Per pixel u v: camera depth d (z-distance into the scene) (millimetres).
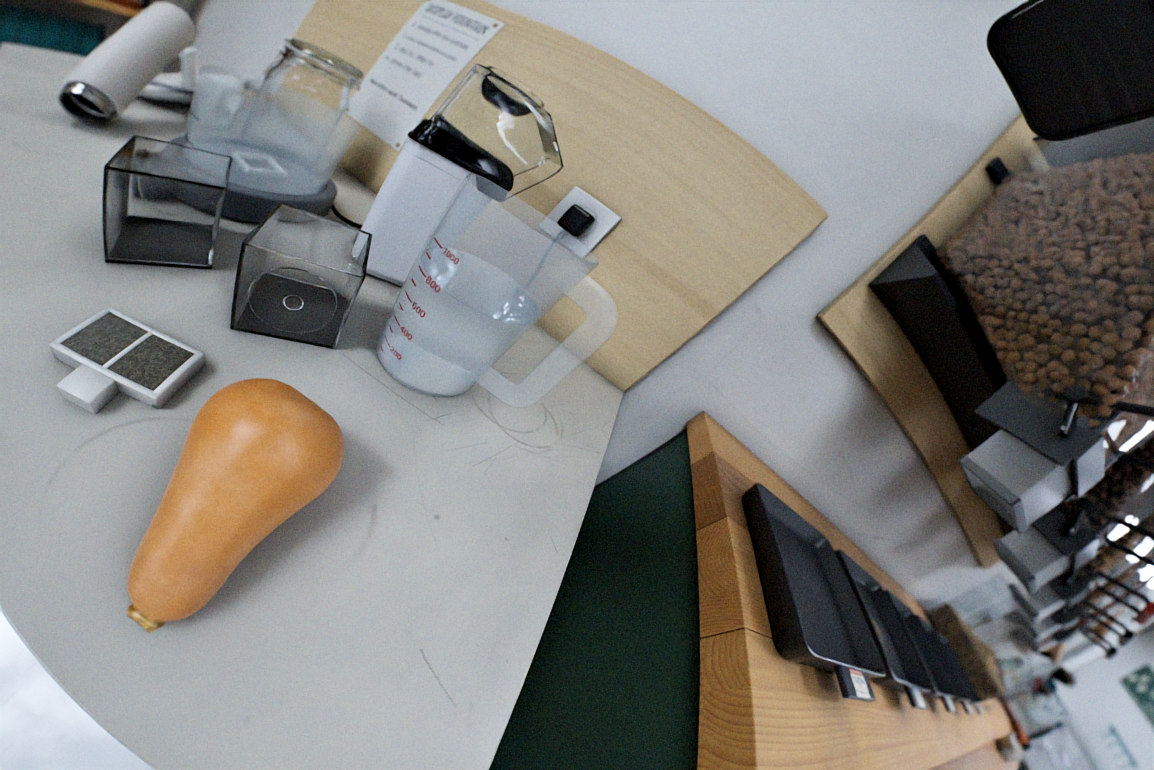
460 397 259
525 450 261
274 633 67
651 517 377
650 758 102
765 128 331
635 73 320
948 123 245
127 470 63
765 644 149
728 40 287
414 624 107
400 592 116
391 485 160
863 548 536
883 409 427
